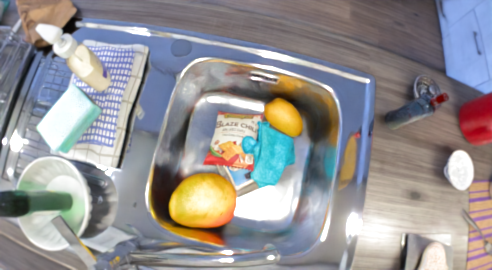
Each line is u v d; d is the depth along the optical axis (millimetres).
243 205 574
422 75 467
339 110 478
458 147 474
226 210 476
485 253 422
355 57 497
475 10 1207
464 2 1312
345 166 449
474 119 435
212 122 609
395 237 424
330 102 503
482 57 1161
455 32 1425
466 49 1310
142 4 493
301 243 458
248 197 580
